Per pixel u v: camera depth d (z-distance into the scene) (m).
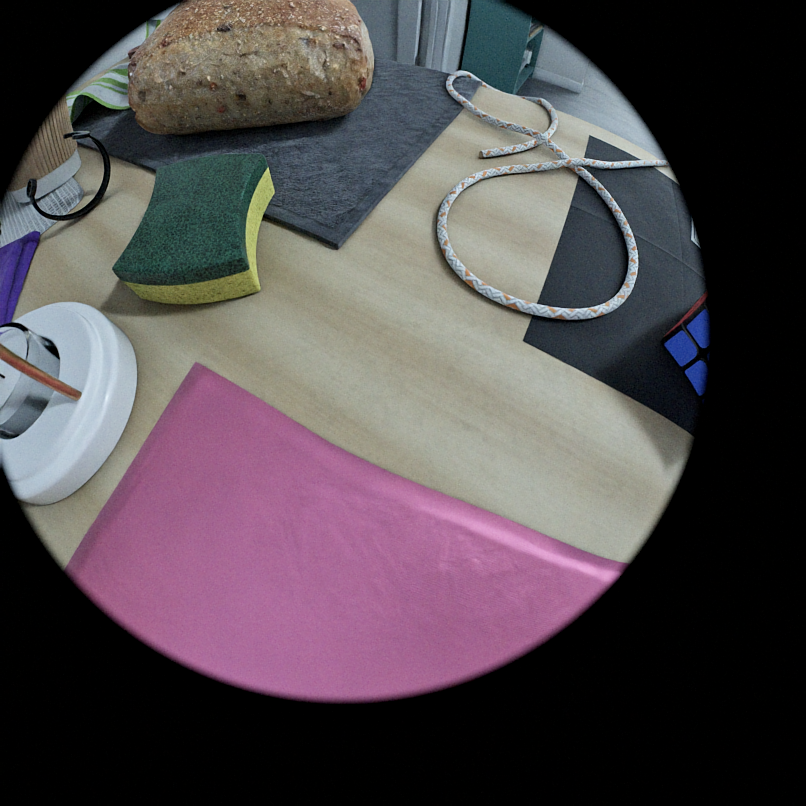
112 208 0.214
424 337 0.150
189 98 0.202
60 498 0.115
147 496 0.119
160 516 0.115
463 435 0.127
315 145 0.229
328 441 0.128
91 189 0.230
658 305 0.153
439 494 0.116
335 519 0.113
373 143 0.227
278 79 0.198
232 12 0.176
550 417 0.128
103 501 0.118
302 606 0.100
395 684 0.085
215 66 0.189
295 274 0.173
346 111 0.229
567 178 0.208
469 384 0.138
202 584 0.103
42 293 0.177
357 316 0.158
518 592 0.097
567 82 2.000
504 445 0.124
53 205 0.224
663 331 0.145
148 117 0.215
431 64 1.573
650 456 0.116
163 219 0.158
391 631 0.095
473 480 0.118
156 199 0.167
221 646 0.093
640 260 0.169
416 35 1.455
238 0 0.175
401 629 0.095
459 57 1.718
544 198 0.197
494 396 0.134
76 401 0.116
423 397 0.136
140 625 0.094
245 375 0.145
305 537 0.111
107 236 0.198
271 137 0.238
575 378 0.136
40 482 0.105
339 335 0.153
